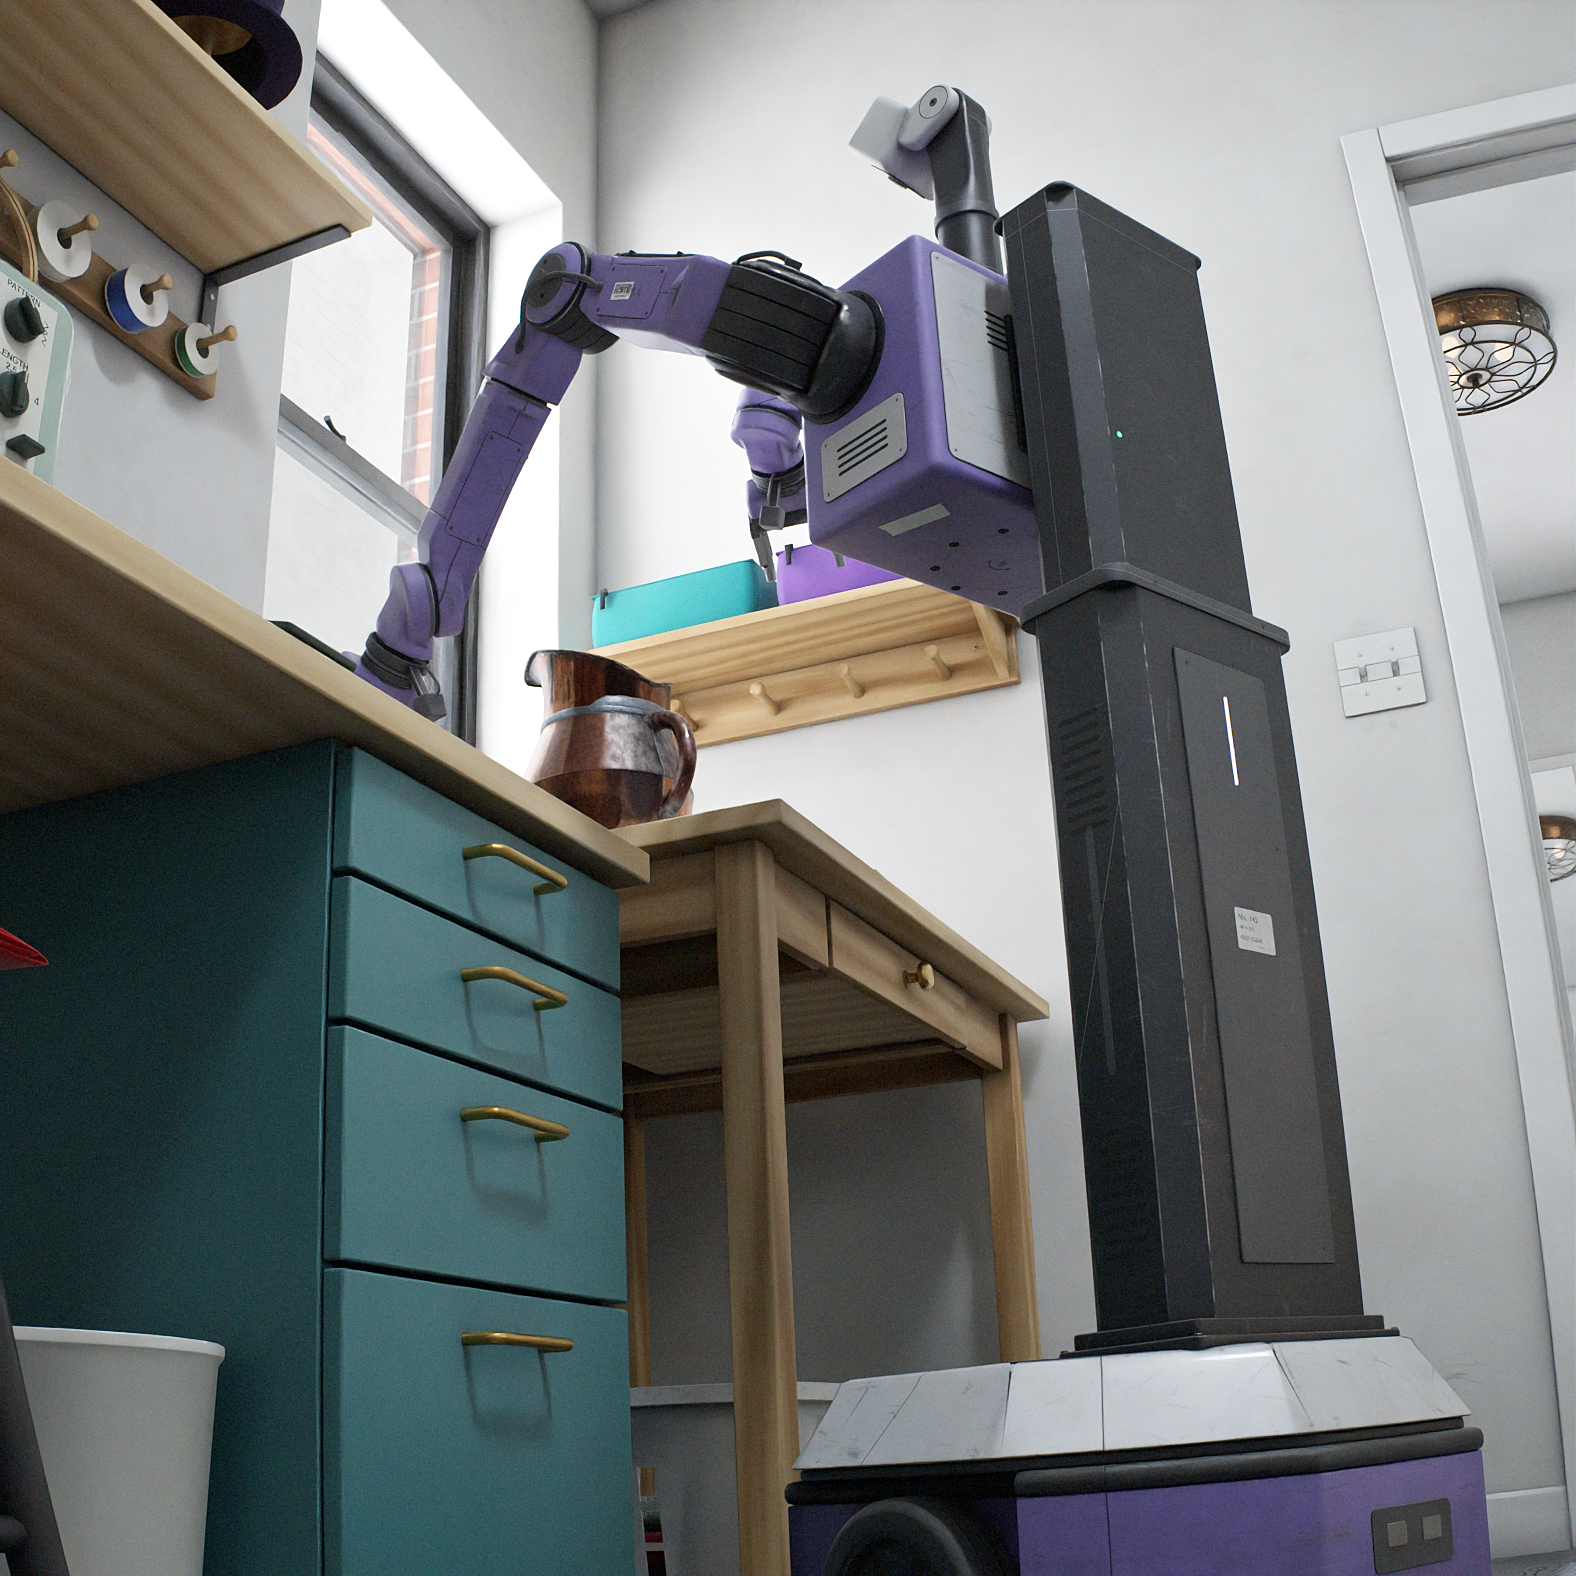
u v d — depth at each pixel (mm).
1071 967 1372
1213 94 2958
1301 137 2868
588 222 3366
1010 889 2683
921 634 2817
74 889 1433
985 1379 1223
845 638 2819
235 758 1405
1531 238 4331
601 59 3540
